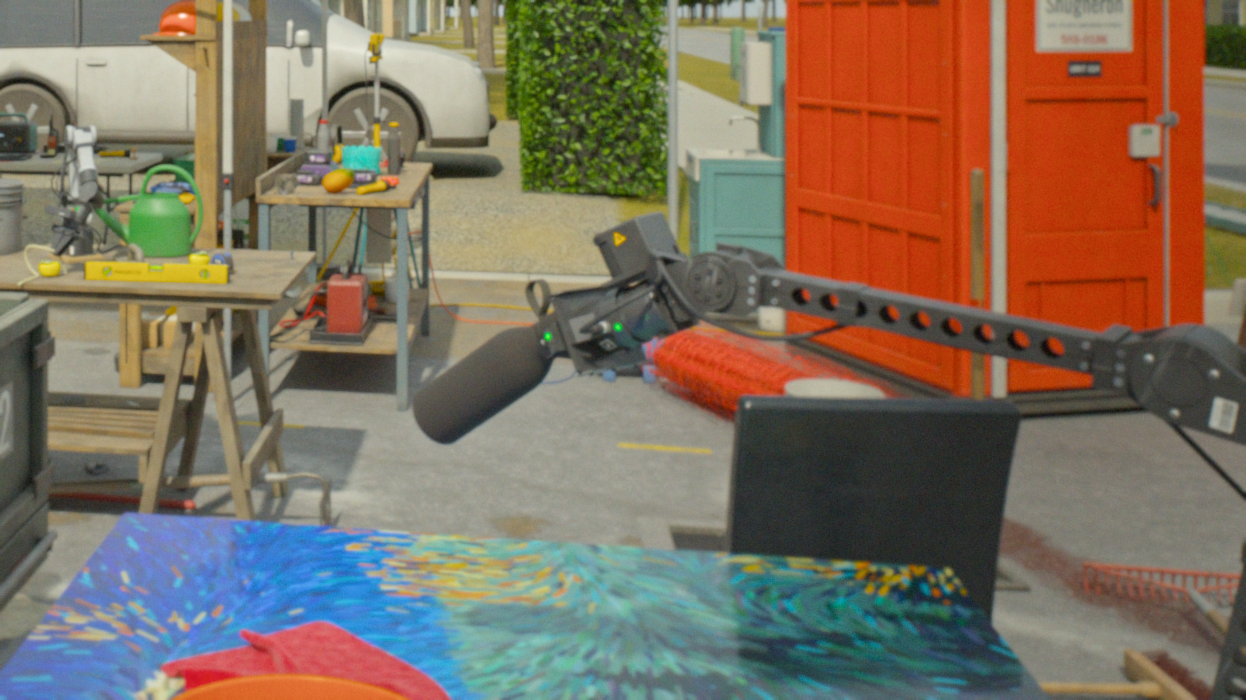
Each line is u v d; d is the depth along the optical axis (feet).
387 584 7.220
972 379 13.931
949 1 19.176
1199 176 19.699
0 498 9.293
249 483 14.419
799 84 22.522
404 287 19.706
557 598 7.052
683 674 6.244
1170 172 19.608
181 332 14.564
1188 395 3.878
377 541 7.806
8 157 28.767
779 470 7.932
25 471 9.758
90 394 16.760
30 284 14.648
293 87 37.902
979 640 6.589
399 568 7.428
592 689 6.104
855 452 7.862
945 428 7.769
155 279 14.751
